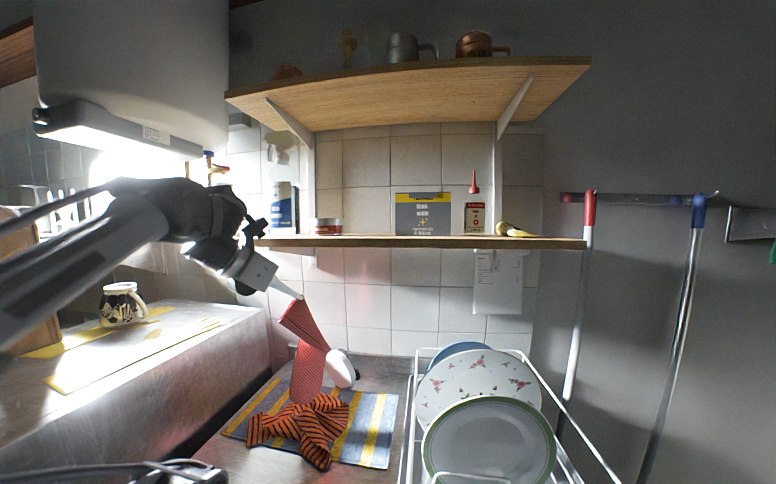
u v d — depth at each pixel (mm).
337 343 727
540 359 643
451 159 609
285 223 527
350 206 667
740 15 449
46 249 133
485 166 598
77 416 256
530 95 433
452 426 307
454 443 313
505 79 387
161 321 543
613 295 589
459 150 603
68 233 150
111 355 376
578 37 522
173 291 818
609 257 579
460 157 605
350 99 471
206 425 450
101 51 339
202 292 793
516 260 608
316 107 499
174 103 425
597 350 613
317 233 494
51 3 309
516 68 354
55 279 128
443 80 401
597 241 580
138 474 218
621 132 536
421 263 656
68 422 247
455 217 627
